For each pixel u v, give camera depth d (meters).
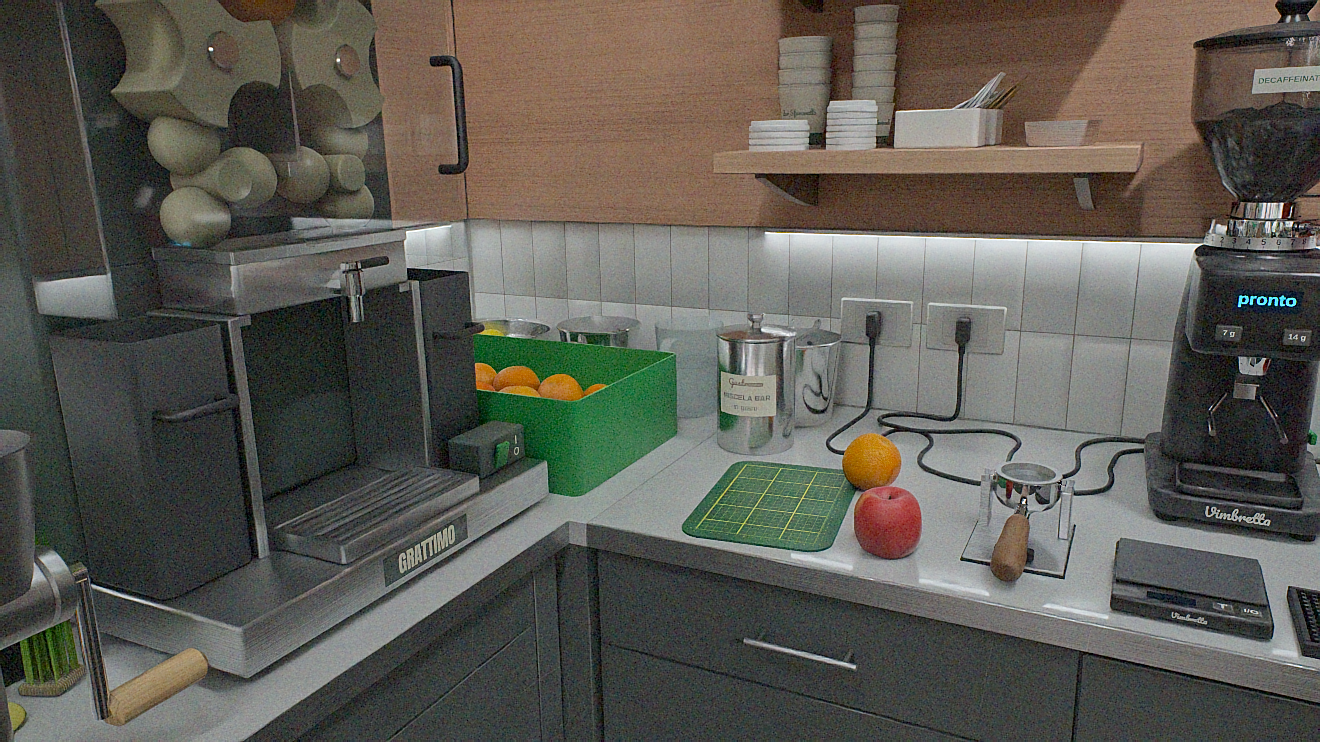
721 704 1.139
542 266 1.828
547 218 1.786
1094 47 1.317
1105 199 1.353
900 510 1.016
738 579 1.088
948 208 1.452
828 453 1.377
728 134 1.585
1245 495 1.071
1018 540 0.981
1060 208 1.381
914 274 1.507
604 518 1.159
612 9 1.629
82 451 0.849
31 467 0.584
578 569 1.168
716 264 1.660
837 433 1.450
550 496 1.233
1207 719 0.888
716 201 1.622
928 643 0.999
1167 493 1.107
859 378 1.589
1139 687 0.909
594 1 1.640
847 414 1.563
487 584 1.018
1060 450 1.373
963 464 1.322
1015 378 1.479
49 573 0.612
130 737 0.759
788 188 1.411
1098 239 1.361
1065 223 1.383
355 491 1.045
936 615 0.966
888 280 1.528
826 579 1.014
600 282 1.784
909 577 0.994
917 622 0.999
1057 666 0.942
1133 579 0.932
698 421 1.541
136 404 0.803
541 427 1.224
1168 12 1.270
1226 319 1.038
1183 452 1.197
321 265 0.958
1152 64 1.291
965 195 1.436
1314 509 1.053
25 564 0.590
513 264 1.858
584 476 1.229
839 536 1.096
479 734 1.067
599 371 1.519
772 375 1.344
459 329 1.163
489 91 1.780
